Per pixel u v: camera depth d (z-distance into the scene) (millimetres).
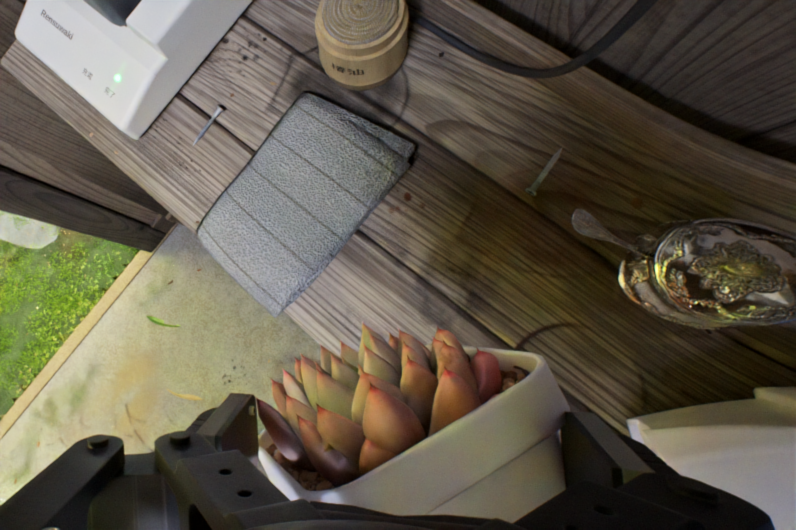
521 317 394
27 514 105
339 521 51
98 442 134
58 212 945
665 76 458
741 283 297
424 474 136
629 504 88
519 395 141
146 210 1217
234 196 452
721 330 361
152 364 1348
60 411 1403
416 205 428
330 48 408
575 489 93
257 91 482
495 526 79
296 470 172
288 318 1266
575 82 377
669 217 375
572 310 385
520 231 403
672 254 310
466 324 404
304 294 443
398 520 98
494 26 397
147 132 508
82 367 1403
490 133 419
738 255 300
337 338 430
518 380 154
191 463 112
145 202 1123
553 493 144
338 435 145
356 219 420
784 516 296
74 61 488
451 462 137
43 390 1427
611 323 376
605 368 373
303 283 430
